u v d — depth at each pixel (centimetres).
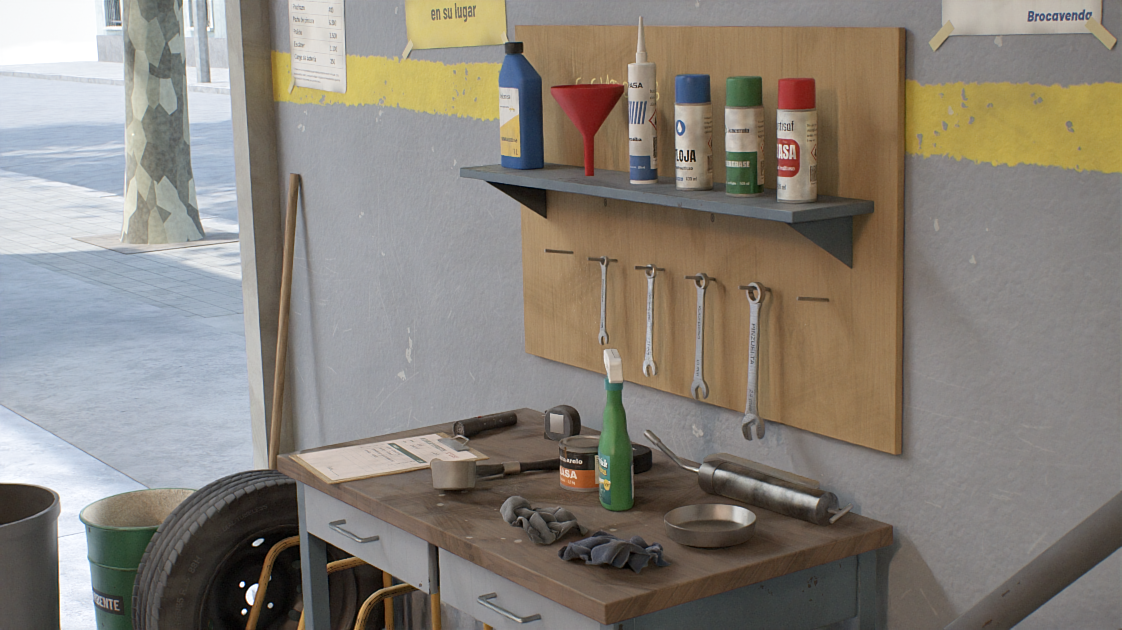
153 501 459.4
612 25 339.2
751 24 308.6
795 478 295.4
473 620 417.1
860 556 292.1
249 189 469.0
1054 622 269.6
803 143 284.2
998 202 267.8
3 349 907.9
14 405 782.4
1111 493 257.4
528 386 383.7
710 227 322.1
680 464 319.6
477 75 384.1
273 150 470.5
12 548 404.0
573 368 368.4
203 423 739.9
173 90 1264.0
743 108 292.7
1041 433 266.8
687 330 331.7
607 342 346.9
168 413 759.3
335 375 459.9
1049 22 255.2
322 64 442.5
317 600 351.4
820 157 295.7
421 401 423.8
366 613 375.5
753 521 283.4
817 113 294.9
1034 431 267.9
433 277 411.3
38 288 1094.9
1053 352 262.9
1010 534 274.6
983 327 273.6
